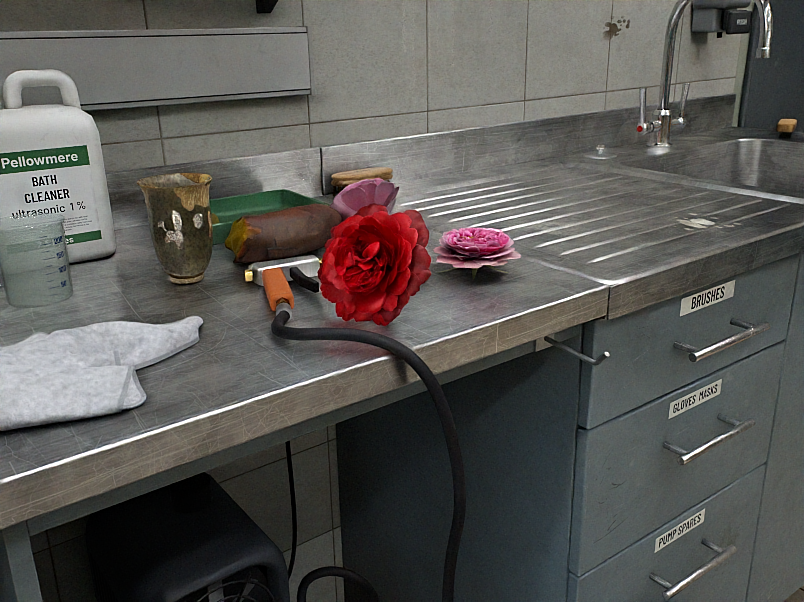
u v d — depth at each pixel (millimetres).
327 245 781
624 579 1082
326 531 1536
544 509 1030
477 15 1424
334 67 1275
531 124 1560
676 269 919
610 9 1632
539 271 899
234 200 1178
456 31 1405
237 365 668
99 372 610
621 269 902
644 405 1002
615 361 931
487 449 1102
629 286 871
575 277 876
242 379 641
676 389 1043
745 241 1000
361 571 1515
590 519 989
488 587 1176
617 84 1709
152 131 1124
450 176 1453
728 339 999
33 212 908
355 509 1478
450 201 1283
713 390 1093
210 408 594
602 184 1387
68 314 794
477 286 853
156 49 1064
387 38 1322
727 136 1841
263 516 1431
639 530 1072
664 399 1022
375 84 1331
